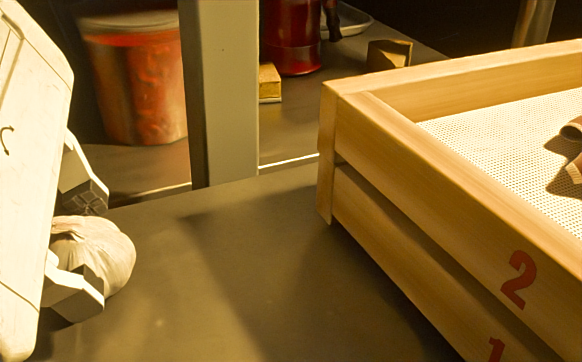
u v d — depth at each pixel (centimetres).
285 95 69.4
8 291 17.4
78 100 66.8
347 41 86.8
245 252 31.9
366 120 27.3
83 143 58.2
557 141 31.3
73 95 68.0
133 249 28.2
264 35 73.4
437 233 24.1
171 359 25.5
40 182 22.3
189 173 53.7
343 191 31.3
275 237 33.1
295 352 26.0
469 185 22.2
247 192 37.0
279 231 33.6
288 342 26.5
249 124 41.4
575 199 26.4
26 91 24.9
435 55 82.4
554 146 30.8
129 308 28.1
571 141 31.4
